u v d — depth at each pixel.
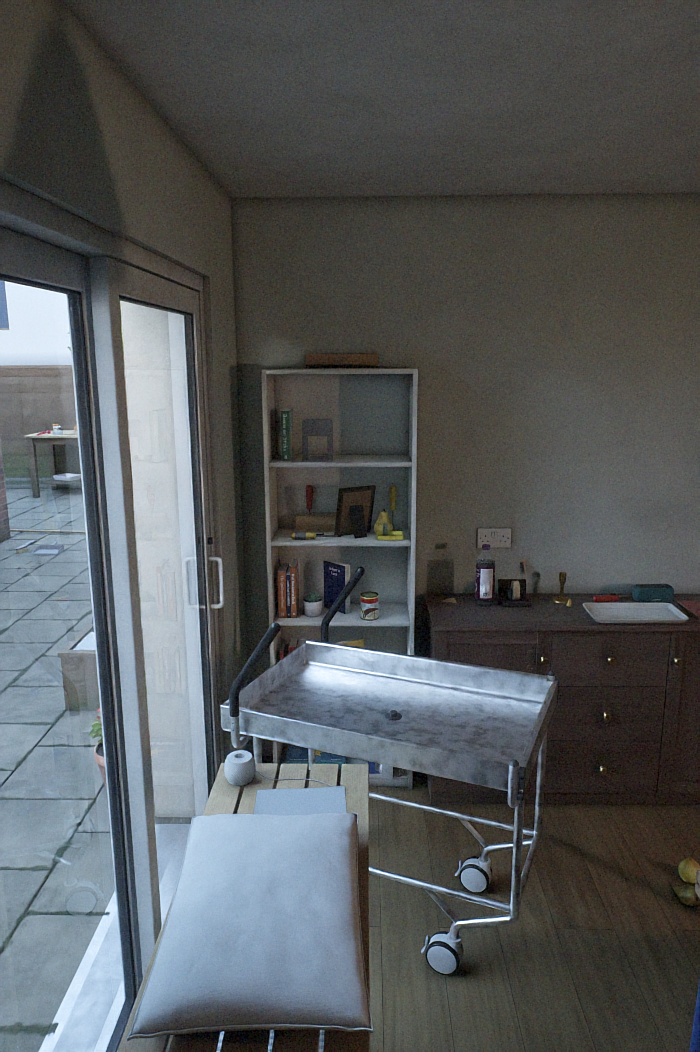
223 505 2.885
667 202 3.013
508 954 2.370
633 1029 2.103
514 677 2.552
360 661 2.774
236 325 3.152
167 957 1.160
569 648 2.981
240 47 1.568
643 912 2.545
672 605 3.116
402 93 1.847
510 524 3.306
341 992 1.103
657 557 3.323
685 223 3.028
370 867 2.353
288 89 1.815
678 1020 2.131
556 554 3.330
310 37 1.521
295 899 1.263
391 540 3.070
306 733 2.229
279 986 1.104
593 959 2.348
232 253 3.081
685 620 2.958
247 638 3.447
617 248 3.054
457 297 3.108
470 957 2.359
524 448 3.234
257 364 3.184
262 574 3.381
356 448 3.223
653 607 3.145
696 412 3.186
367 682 2.695
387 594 3.358
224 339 2.907
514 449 3.236
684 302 3.092
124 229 1.711
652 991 2.228
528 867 2.350
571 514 3.291
